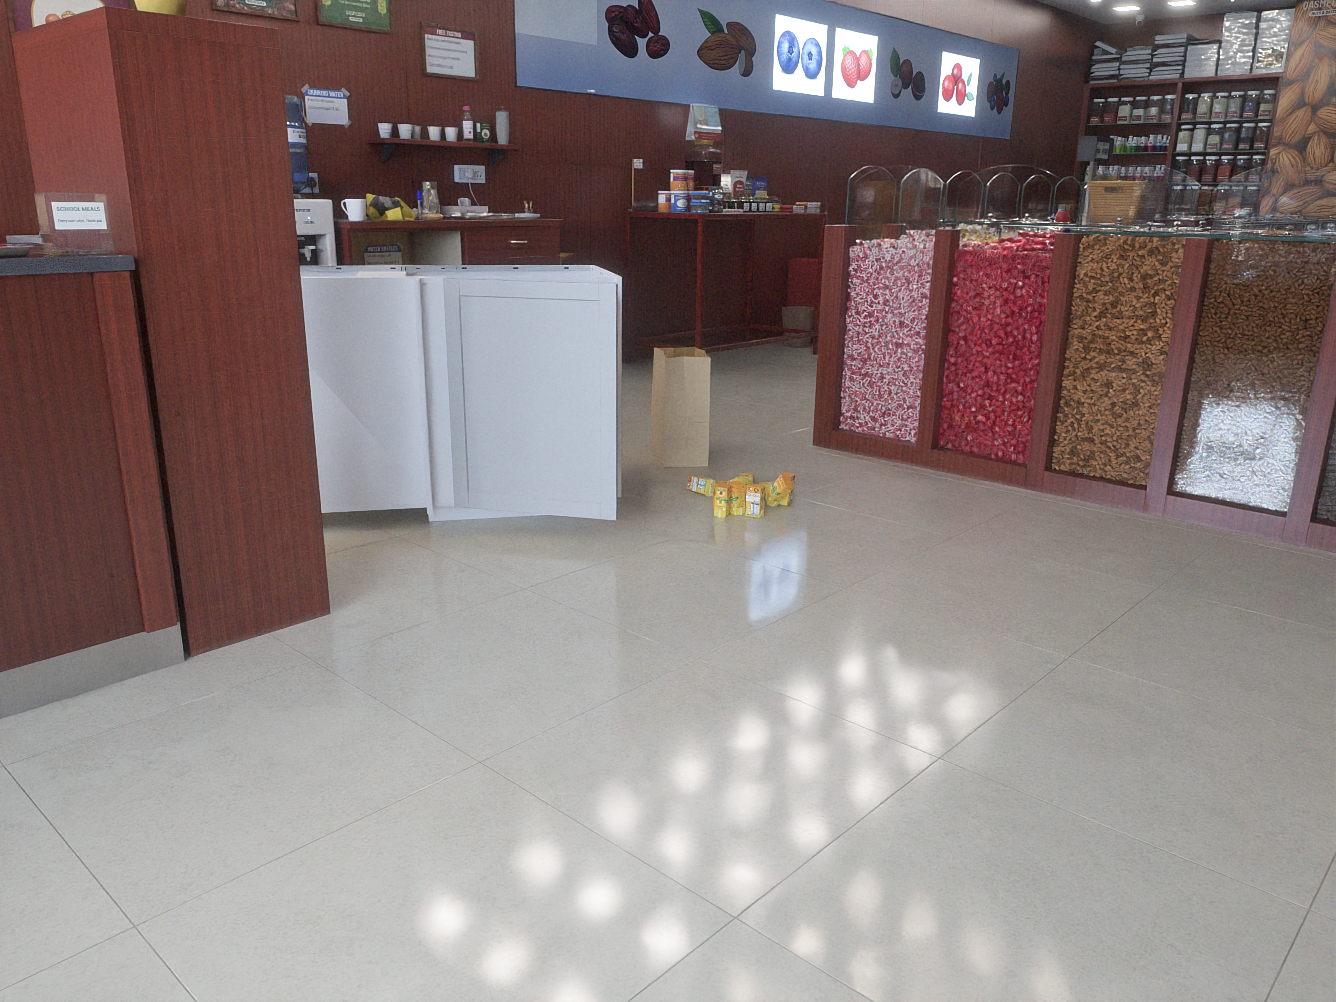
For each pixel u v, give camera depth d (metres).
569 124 5.741
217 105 2.113
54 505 2.027
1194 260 3.213
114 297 2.014
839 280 4.115
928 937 1.472
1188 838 1.709
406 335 3.040
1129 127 10.719
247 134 2.170
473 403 3.098
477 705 2.119
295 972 1.389
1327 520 3.162
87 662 2.140
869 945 1.454
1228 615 2.634
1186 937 1.479
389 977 1.383
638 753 1.945
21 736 1.976
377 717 2.065
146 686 2.180
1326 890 1.584
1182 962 1.430
